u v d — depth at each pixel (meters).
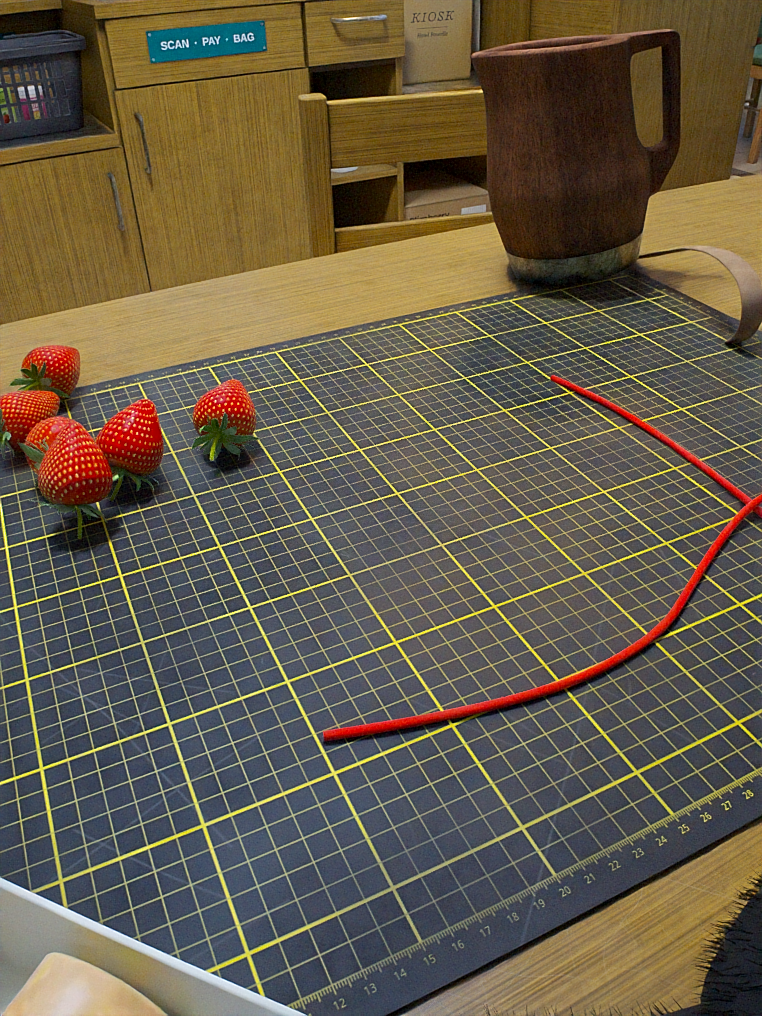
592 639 0.351
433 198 2.586
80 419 0.519
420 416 0.509
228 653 0.350
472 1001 0.236
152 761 0.306
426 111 1.147
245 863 0.272
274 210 2.238
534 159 0.608
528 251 0.656
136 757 0.308
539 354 0.575
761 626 0.354
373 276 0.713
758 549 0.396
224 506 0.438
